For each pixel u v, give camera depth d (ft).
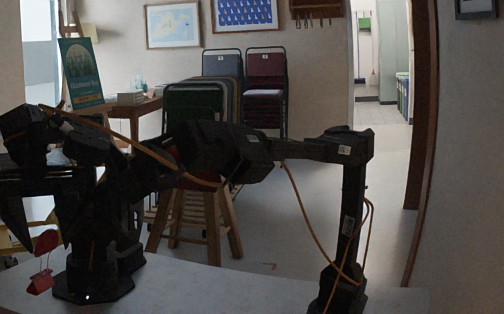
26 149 2.099
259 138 1.703
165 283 3.387
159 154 1.647
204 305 2.939
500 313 1.755
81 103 12.184
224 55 15.321
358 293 1.924
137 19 18.053
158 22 17.513
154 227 7.905
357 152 1.807
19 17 16.668
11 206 1.925
